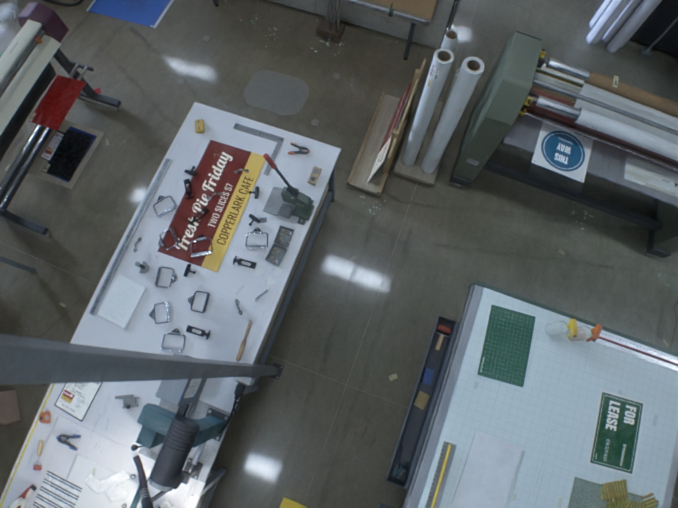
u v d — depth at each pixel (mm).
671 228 3366
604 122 2662
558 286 3659
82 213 3845
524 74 2661
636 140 2658
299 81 4236
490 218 3833
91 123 4113
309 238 3522
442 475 2389
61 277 3675
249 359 2656
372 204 3868
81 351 742
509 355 2601
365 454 3287
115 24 4467
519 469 2419
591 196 3574
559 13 4520
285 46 4360
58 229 3801
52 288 3647
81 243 3764
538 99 2720
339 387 3430
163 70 4283
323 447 3303
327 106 4154
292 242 2868
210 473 3007
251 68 4283
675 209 3388
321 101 4170
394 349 3514
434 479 2404
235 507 3174
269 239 2873
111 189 3911
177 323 2716
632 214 3529
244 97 4185
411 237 3782
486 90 3281
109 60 4328
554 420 2494
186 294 2769
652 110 2733
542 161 2942
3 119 3037
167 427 2076
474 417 2503
